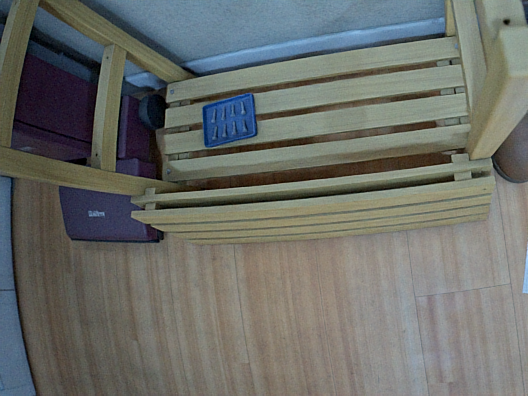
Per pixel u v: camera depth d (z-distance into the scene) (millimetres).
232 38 694
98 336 654
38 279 685
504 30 220
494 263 707
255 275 707
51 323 652
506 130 365
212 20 618
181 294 693
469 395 638
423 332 675
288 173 762
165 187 616
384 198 542
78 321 661
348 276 706
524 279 697
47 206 743
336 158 655
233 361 656
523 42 218
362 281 704
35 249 708
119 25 552
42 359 615
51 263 700
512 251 712
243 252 720
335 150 659
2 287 606
